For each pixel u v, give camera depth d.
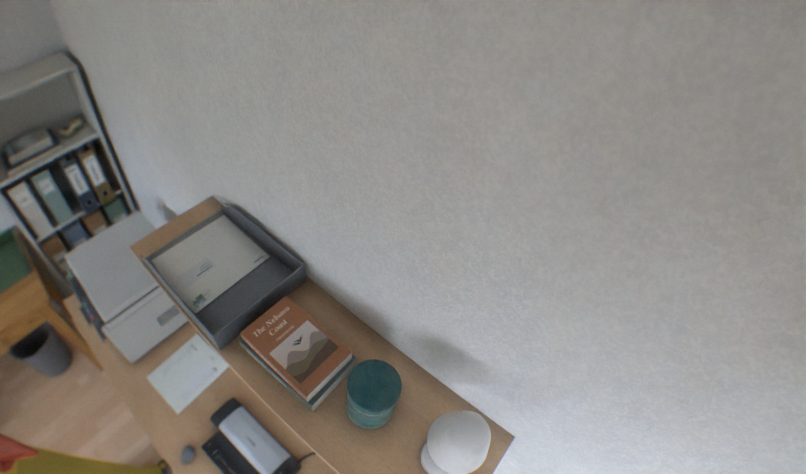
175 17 0.683
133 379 1.309
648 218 0.338
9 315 1.368
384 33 0.417
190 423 1.244
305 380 0.694
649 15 0.246
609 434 0.538
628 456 0.535
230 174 0.905
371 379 0.649
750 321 0.310
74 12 1.116
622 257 0.379
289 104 0.604
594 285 0.422
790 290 0.269
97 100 1.484
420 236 0.578
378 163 0.548
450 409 0.752
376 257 0.686
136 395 1.272
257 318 0.825
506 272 0.504
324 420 0.710
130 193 2.005
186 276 0.870
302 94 0.569
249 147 0.769
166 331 1.415
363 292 0.789
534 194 0.412
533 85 0.345
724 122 0.250
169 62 0.806
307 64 0.525
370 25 0.422
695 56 0.240
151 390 1.295
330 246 0.773
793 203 0.239
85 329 1.401
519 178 0.414
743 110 0.235
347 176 0.611
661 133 0.290
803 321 0.271
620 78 0.289
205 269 0.890
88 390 1.894
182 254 0.912
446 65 0.392
